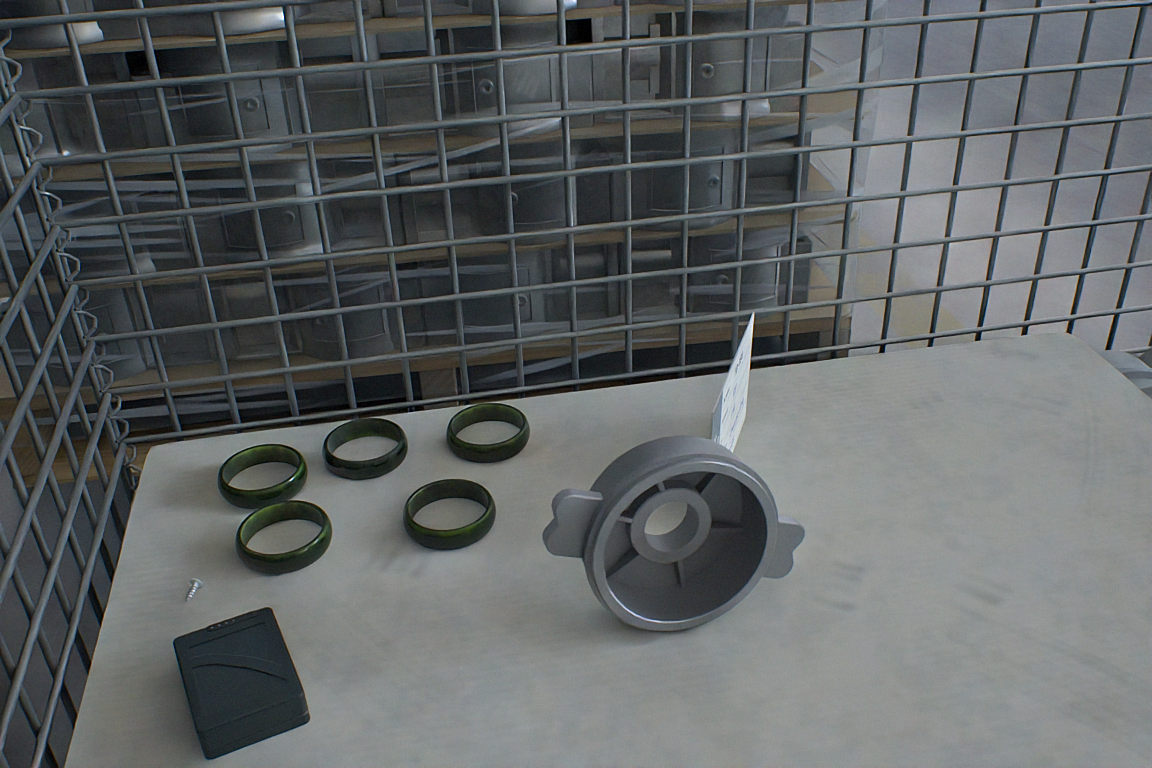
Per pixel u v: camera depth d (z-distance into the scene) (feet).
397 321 3.018
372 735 2.115
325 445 2.861
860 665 2.232
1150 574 2.435
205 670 2.166
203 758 2.079
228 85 2.604
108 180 2.662
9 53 3.661
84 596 2.488
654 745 2.076
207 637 2.240
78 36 3.694
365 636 2.344
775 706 2.148
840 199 3.079
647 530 2.619
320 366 3.020
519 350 3.143
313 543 2.527
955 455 2.840
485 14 3.890
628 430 2.982
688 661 2.256
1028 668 2.211
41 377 2.489
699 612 2.319
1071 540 2.541
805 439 2.922
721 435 2.624
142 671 2.275
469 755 2.068
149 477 2.863
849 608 2.374
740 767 2.027
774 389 3.138
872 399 3.078
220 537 2.642
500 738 2.101
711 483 2.305
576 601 2.418
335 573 2.519
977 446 2.871
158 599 2.461
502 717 2.144
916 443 2.891
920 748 2.051
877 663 2.236
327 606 2.426
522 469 2.843
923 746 2.054
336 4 3.923
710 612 2.310
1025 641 2.275
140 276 2.786
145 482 2.845
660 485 2.267
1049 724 2.089
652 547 2.316
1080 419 2.964
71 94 2.525
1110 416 2.972
